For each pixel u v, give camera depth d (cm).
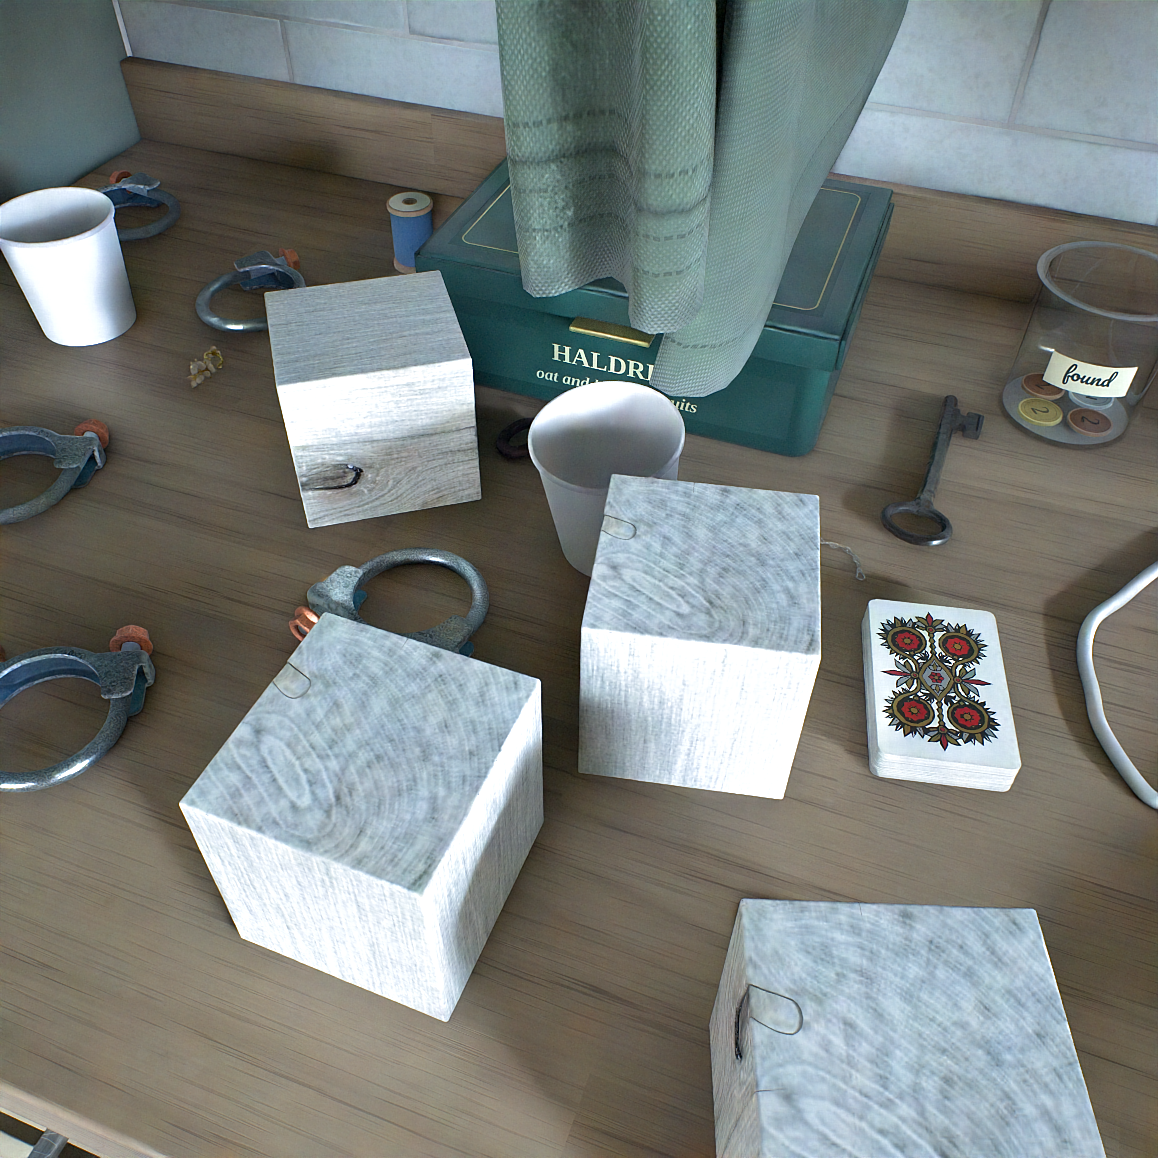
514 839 38.8
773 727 40.1
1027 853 41.9
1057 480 57.6
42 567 52.3
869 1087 27.0
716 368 27.1
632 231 19.8
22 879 40.7
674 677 38.9
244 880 34.9
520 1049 36.4
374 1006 37.4
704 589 39.1
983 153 66.2
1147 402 62.6
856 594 51.6
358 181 81.4
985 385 63.7
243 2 76.7
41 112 76.6
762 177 23.8
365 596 50.9
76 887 40.5
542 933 39.4
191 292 70.1
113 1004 37.4
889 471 58.0
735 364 28.1
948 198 67.4
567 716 46.3
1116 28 59.3
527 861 41.4
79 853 41.5
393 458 52.6
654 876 41.0
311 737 34.4
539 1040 36.7
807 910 30.3
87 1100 35.2
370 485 53.4
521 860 40.7
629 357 57.5
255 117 81.0
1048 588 52.0
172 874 40.9
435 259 57.1
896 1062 27.4
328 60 77.5
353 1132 34.6
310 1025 36.9
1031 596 51.6
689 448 59.2
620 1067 36.1
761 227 25.1
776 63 21.9
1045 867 41.4
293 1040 36.6
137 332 66.8
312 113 79.1
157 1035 36.6
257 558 52.9
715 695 39.2
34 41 74.5
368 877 31.0
